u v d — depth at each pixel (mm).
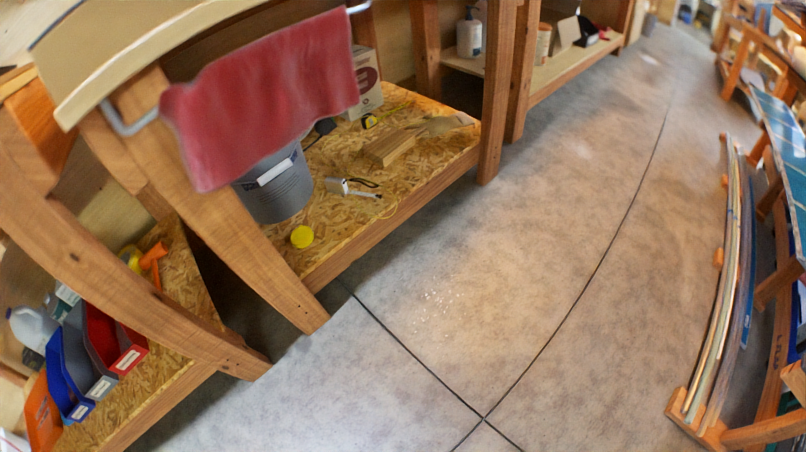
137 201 811
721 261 732
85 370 481
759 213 814
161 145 291
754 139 1228
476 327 790
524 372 722
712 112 1408
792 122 460
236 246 473
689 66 1958
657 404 564
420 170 874
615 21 1771
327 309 860
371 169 896
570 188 1047
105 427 421
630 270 824
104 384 468
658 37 2493
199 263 1000
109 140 229
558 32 1189
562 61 1267
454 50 1365
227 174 349
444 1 1263
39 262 189
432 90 1382
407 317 827
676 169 1071
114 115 212
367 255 958
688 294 732
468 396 684
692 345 632
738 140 1211
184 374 561
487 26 631
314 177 902
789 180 346
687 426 471
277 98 351
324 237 764
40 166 157
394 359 760
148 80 233
